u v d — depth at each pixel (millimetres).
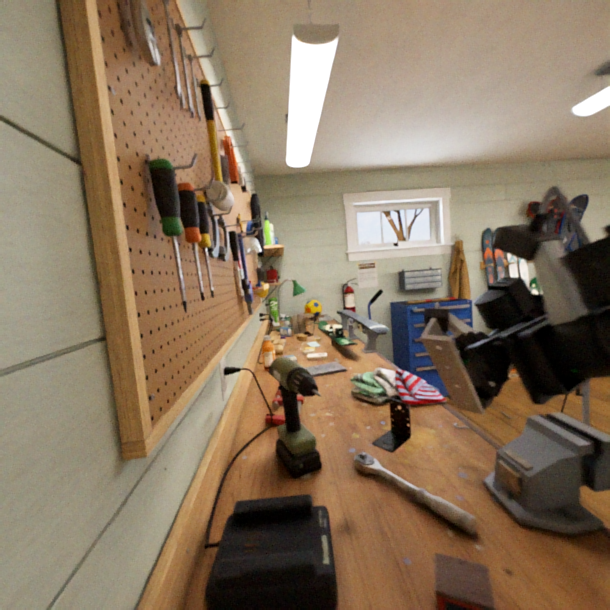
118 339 322
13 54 237
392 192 3291
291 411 707
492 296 481
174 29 587
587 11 1373
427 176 3338
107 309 319
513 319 465
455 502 553
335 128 2280
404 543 479
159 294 417
